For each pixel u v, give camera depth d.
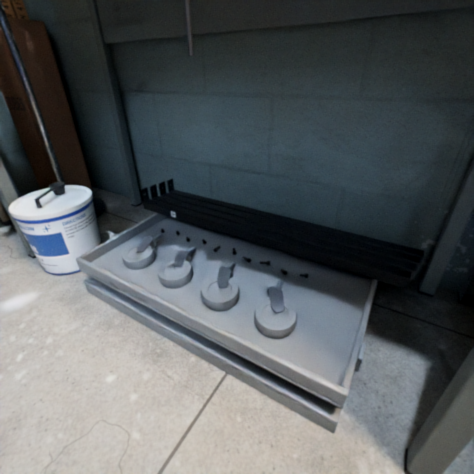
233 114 0.770
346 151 0.657
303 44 0.607
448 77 0.509
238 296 0.542
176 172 0.984
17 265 0.804
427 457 0.344
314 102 0.647
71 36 0.962
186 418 0.443
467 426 0.294
